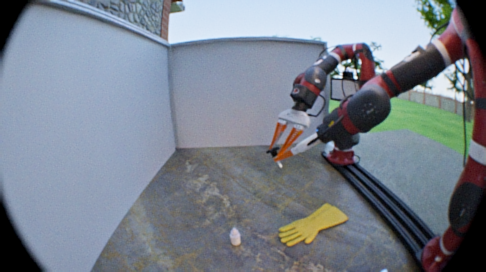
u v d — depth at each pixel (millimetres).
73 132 379
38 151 209
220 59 1291
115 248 386
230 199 784
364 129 323
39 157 210
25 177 133
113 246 392
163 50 1152
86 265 217
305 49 1275
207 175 1017
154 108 1064
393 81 324
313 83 593
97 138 513
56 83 282
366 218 518
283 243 494
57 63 267
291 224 581
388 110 271
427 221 818
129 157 740
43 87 225
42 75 211
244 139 1474
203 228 586
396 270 193
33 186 157
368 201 609
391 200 563
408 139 3390
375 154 2890
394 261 239
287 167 1075
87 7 290
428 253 137
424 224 292
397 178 1907
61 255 136
